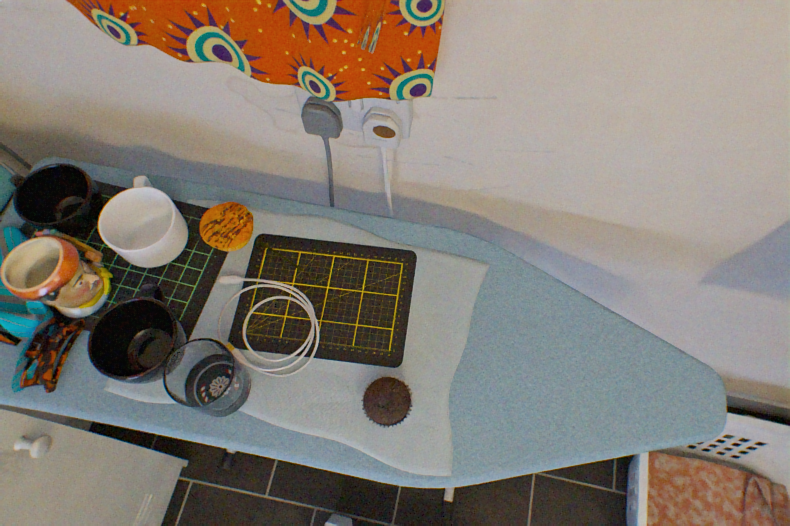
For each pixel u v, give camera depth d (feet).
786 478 4.868
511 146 2.655
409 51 1.954
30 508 3.221
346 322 2.680
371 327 2.669
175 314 2.495
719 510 4.837
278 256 2.820
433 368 2.597
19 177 2.773
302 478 5.167
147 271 2.800
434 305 2.716
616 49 2.058
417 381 2.576
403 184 3.138
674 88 2.166
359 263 2.798
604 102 2.296
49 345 2.528
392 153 2.898
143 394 2.577
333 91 2.173
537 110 2.410
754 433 4.557
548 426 2.495
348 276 2.772
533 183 2.882
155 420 2.535
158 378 2.462
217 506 5.094
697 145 2.413
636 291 3.731
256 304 2.723
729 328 3.946
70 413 2.565
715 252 3.123
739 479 4.976
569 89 2.270
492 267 2.790
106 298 2.734
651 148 2.482
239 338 2.660
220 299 2.748
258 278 2.776
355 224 2.896
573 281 3.787
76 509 3.618
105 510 3.936
